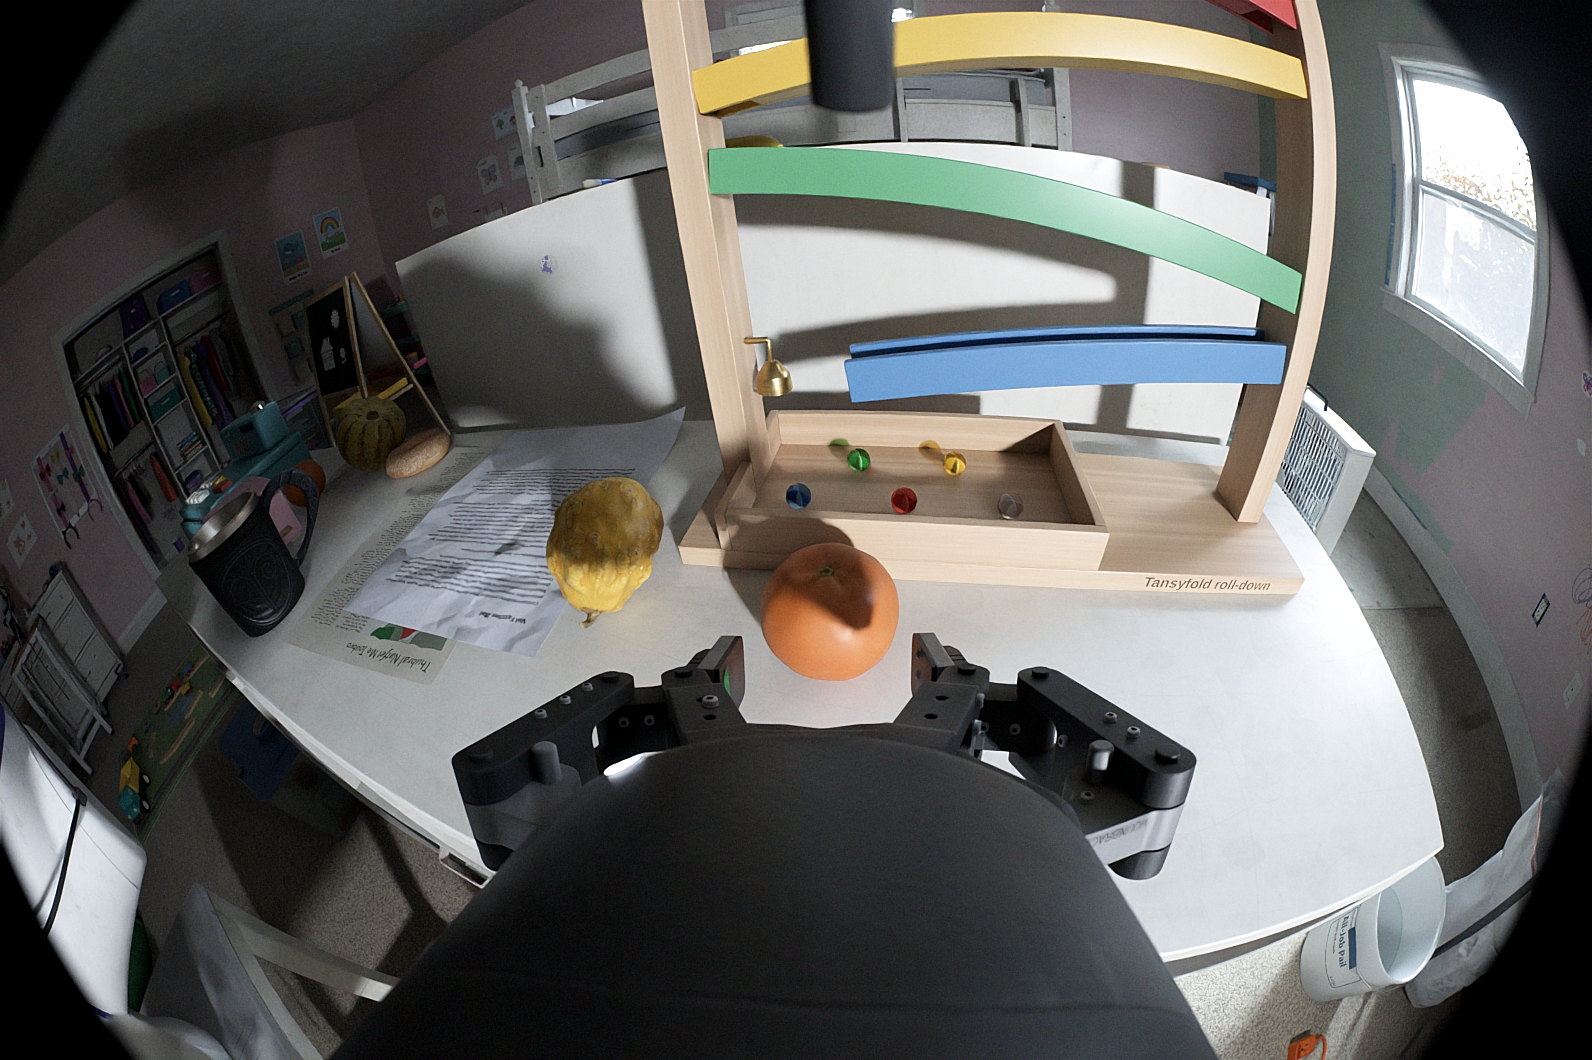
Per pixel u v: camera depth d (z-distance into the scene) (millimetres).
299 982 470
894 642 250
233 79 811
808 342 449
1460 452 663
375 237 3262
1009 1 1610
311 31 960
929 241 368
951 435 354
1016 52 150
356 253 3115
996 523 250
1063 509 292
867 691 230
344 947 590
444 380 567
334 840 807
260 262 2209
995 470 333
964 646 242
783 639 216
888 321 420
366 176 2891
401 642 282
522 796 82
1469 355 516
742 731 83
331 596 330
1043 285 364
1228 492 270
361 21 1186
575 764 101
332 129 2356
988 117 1201
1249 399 237
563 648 270
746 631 268
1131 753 72
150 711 1029
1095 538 236
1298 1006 273
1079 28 131
